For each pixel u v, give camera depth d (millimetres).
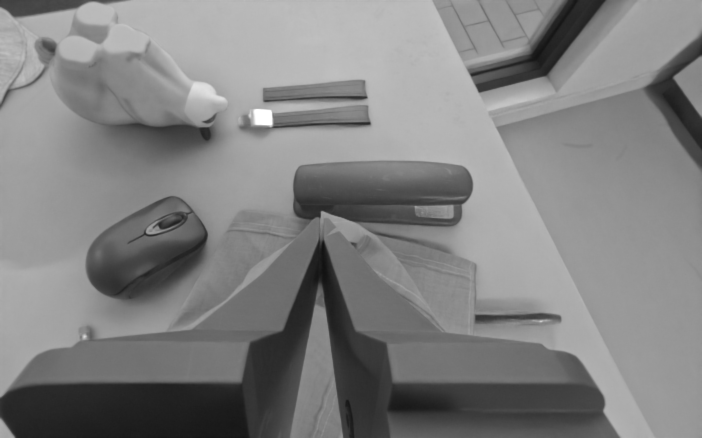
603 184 1202
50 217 339
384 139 377
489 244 346
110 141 365
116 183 351
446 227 350
